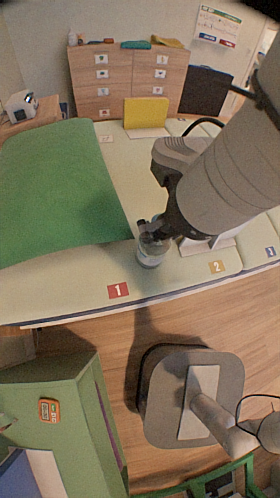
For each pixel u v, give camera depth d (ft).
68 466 0.944
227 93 4.957
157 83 4.032
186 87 4.847
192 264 1.463
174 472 2.033
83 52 2.787
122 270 1.439
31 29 2.186
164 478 1.983
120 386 2.755
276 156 0.179
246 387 2.642
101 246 1.512
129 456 2.220
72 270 1.435
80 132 1.577
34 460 0.926
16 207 1.192
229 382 1.918
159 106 1.862
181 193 0.476
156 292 1.406
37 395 1.191
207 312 3.224
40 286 1.384
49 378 1.344
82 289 1.381
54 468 0.911
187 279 1.420
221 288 3.392
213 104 5.573
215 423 1.184
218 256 1.492
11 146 1.522
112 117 5.111
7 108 1.998
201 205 0.413
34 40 2.570
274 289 3.370
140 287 1.392
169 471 2.050
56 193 1.218
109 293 1.371
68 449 1.016
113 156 1.943
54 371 1.615
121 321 3.174
